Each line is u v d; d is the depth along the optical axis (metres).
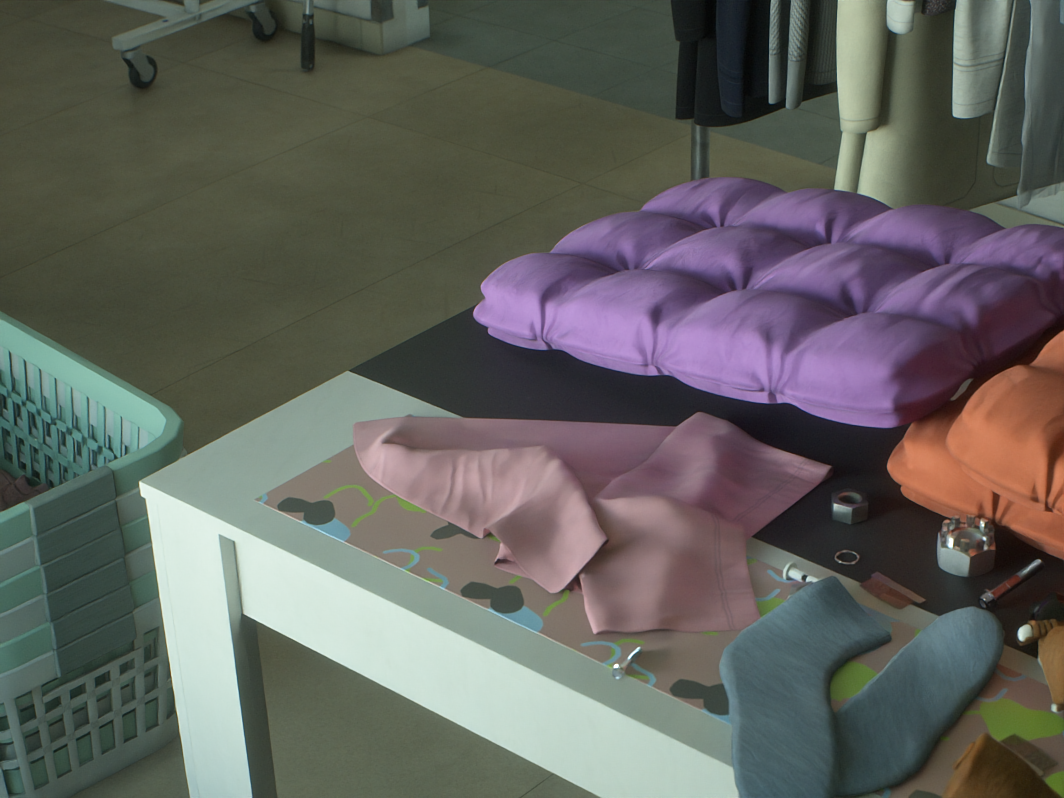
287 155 4.560
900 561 1.926
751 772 1.677
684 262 2.192
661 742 1.743
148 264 4.158
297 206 4.352
